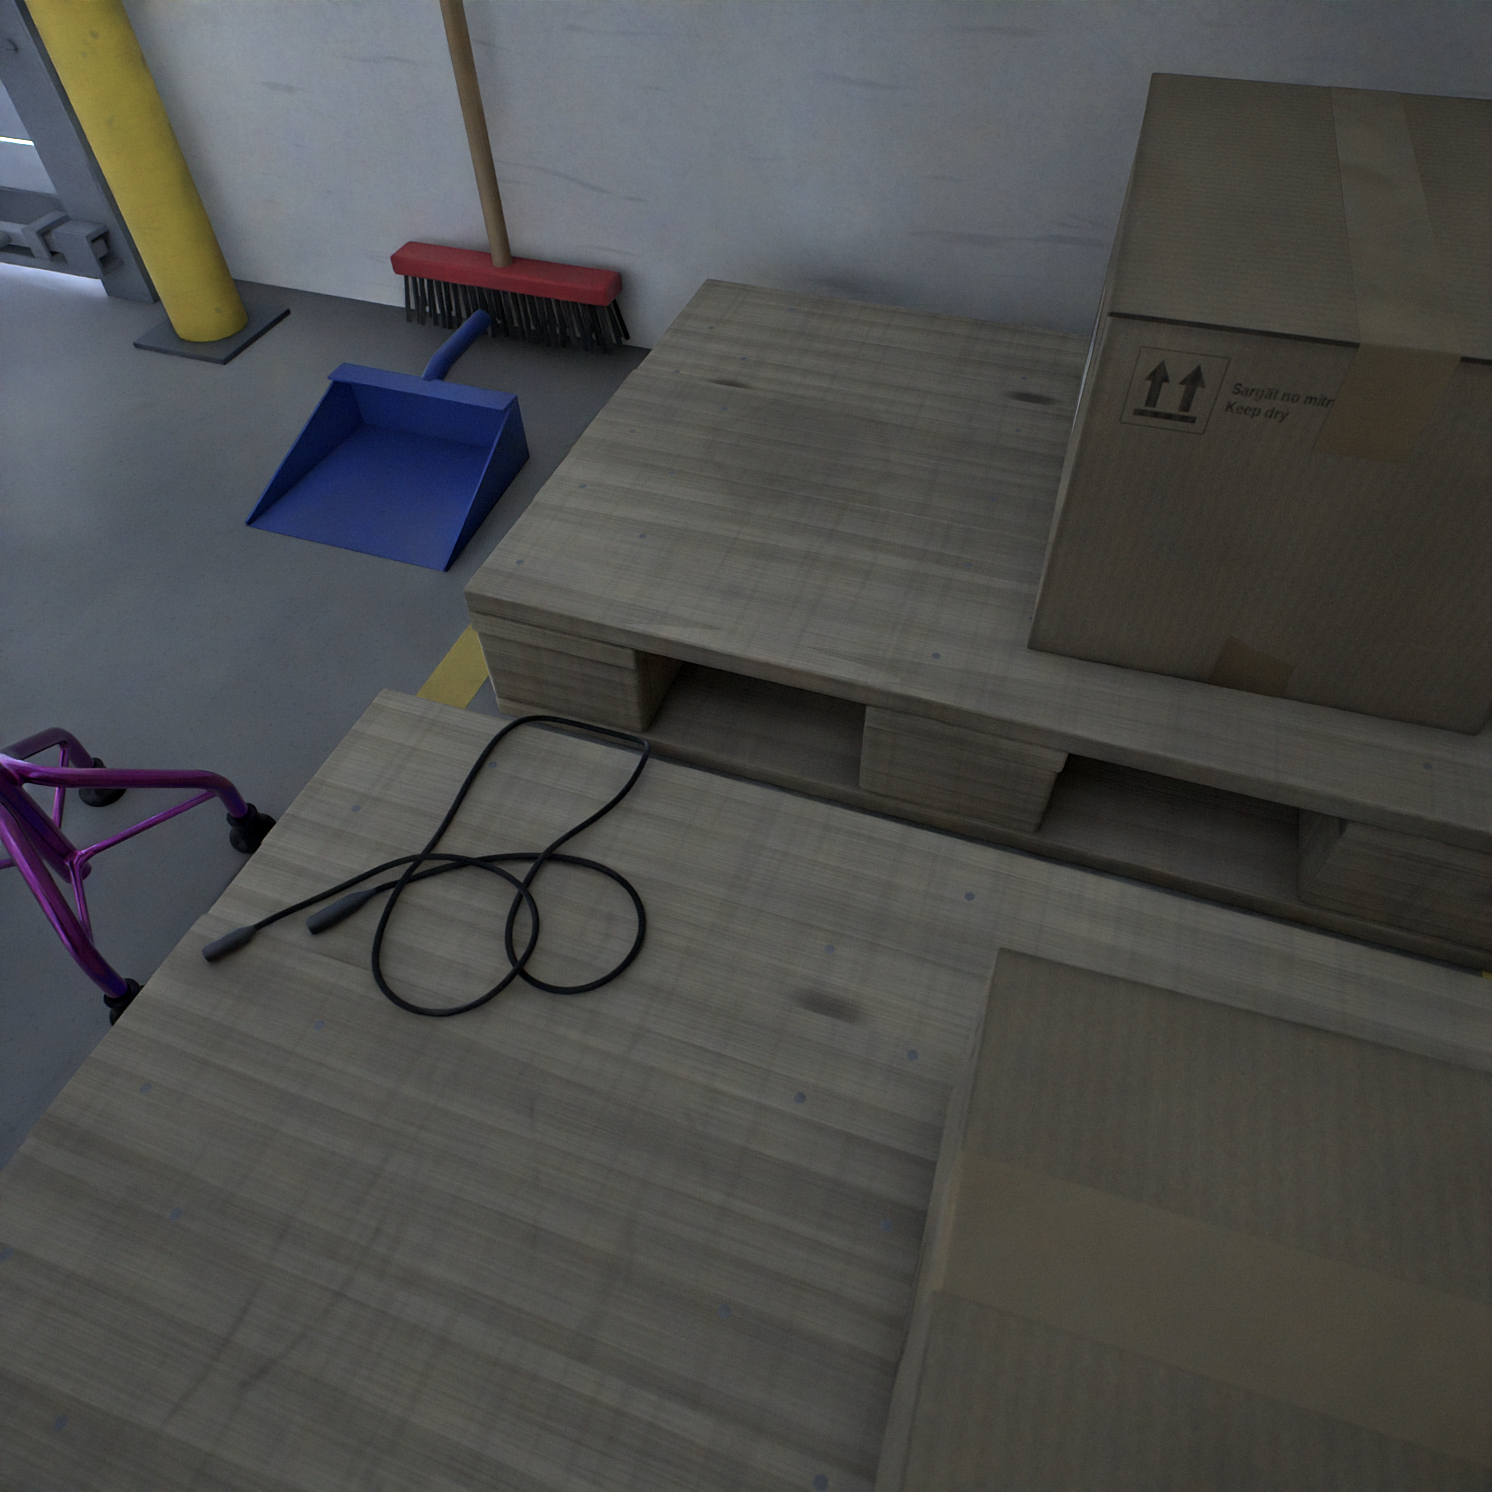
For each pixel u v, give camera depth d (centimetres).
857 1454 44.8
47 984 76.0
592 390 126.7
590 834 66.2
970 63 98.4
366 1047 57.2
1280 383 57.0
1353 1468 31.5
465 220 128.2
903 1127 53.9
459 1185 52.3
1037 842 80.7
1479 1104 38.6
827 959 60.2
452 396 111.8
